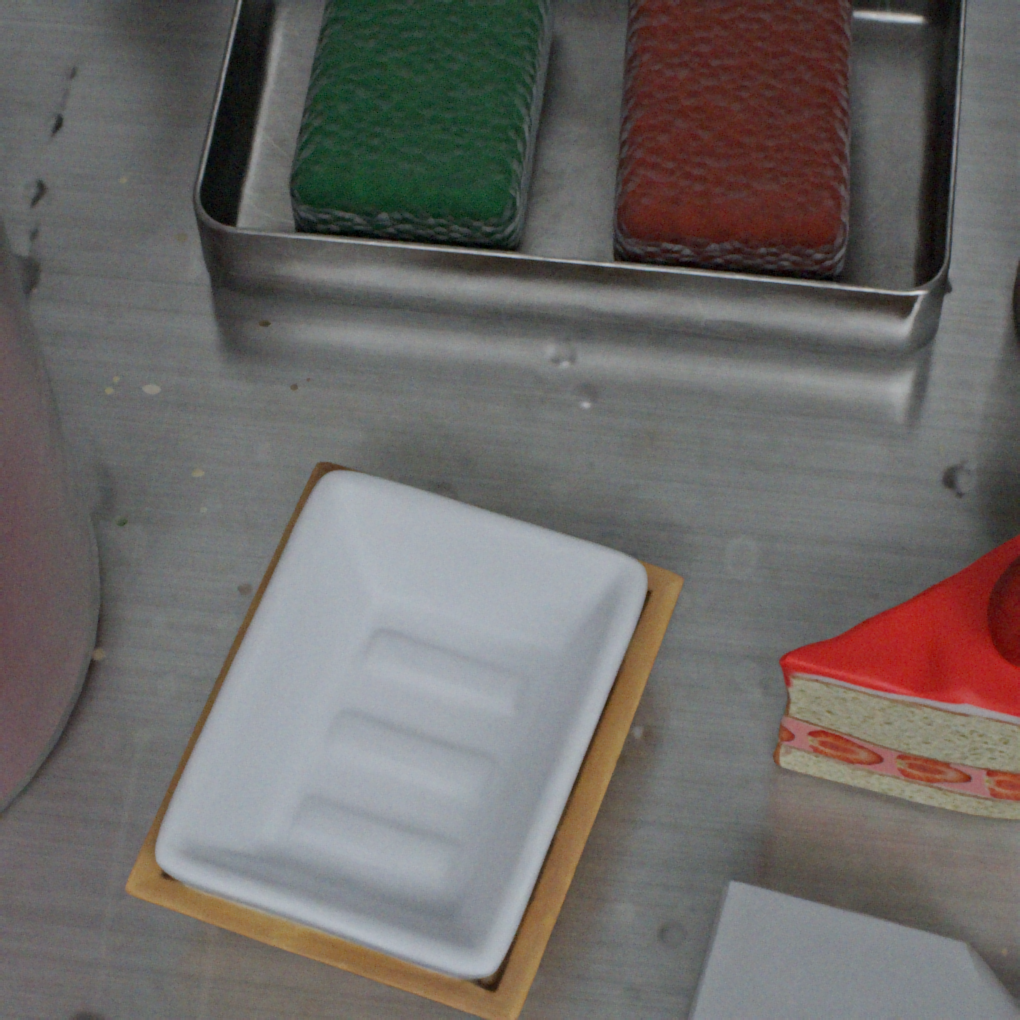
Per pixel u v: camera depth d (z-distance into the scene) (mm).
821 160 780
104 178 834
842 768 732
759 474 782
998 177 821
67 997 726
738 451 785
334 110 794
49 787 752
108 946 732
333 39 805
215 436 795
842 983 669
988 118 830
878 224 813
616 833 739
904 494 778
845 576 768
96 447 795
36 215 829
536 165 827
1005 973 718
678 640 762
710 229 775
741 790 743
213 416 798
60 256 823
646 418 791
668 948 725
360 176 784
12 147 840
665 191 777
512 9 806
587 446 788
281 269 795
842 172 781
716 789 743
